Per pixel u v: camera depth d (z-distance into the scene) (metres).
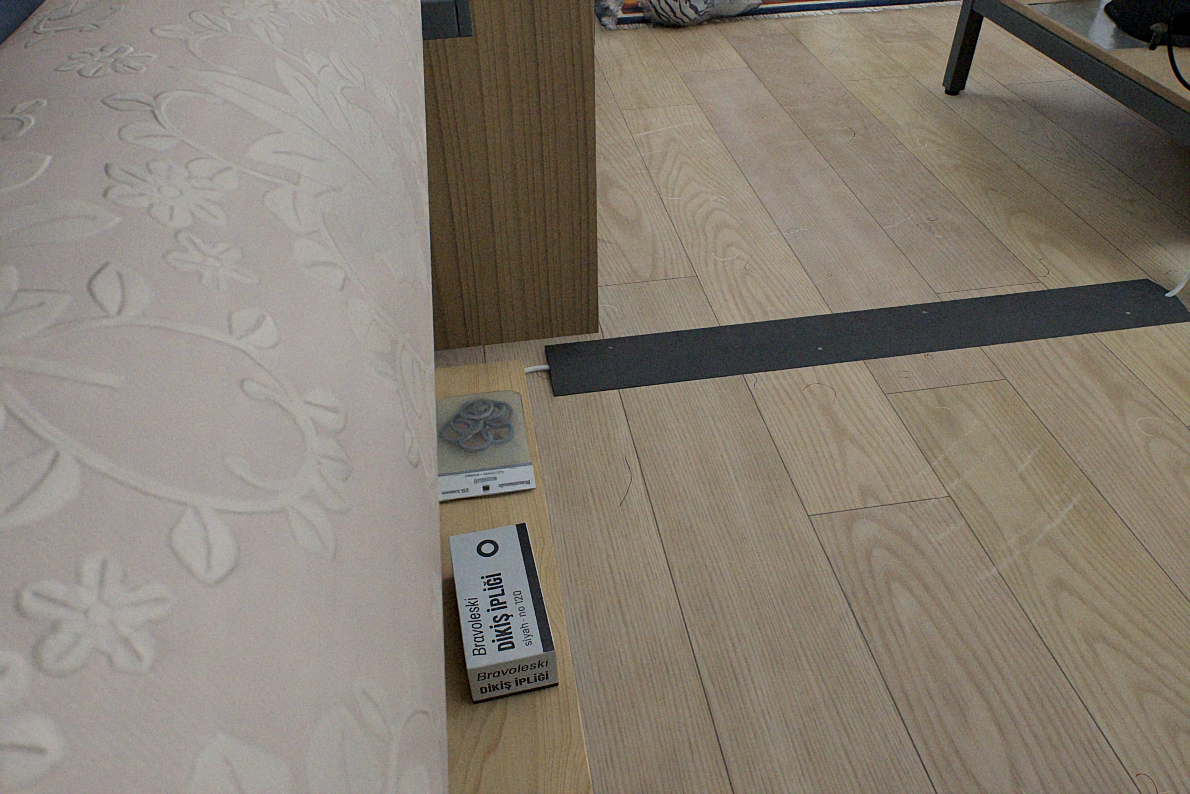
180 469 0.117
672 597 0.999
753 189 1.744
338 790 0.105
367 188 0.218
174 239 0.151
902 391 1.266
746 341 1.347
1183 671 0.917
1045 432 1.196
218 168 0.175
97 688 0.091
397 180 0.243
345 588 0.126
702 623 0.972
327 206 0.193
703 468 1.155
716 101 2.083
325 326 0.163
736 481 1.136
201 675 0.099
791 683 0.914
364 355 0.170
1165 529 1.063
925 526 1.073
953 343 1.346
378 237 0.207
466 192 1.193
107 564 0.101
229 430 0.127
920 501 1.104
